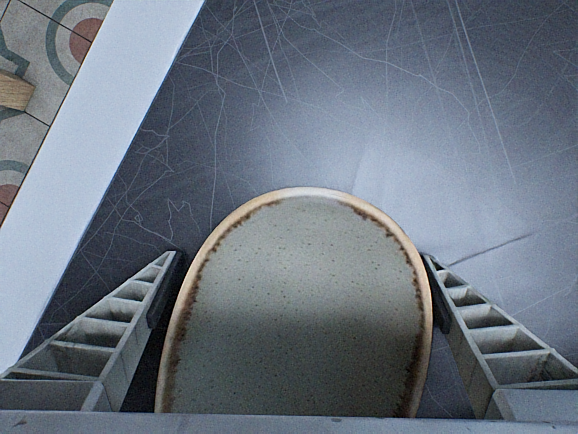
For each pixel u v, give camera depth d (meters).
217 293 0.138
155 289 0.123
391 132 0.146
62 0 0.874
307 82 0.147
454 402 0.150
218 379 0.146
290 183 0.149
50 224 0.160
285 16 0.146
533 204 0.144
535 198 0.144
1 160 0.907
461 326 0.109
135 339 0.109
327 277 0.141
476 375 0.098
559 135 0.142
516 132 0.143
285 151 0.149
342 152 0.147
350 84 0.146
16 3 0.882
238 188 0.151
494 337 0.109
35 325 0.164
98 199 0.158
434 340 0.149
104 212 0.155
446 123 0.144
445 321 0.115
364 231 0.123
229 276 0.137
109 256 0.156
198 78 0.149
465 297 0.127
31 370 0.094
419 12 0.142
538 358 0.101
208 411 0.144
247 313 0.146
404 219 0.147
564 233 0.144
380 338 0.138
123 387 0.102
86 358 0.102
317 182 0.149
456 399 0.150
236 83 0.148
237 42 0.147
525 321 0.147
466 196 0.145
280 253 0.137
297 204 0.122
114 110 0.155
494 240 0.146
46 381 0.088
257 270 0.140
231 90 0.149
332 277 0.140
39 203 0.160
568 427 0.066
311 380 0.148
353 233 0.126
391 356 0.135
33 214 0.160
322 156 0.148
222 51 0.148
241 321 0.146
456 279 0.129
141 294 0.127
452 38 0.142
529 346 0.106
